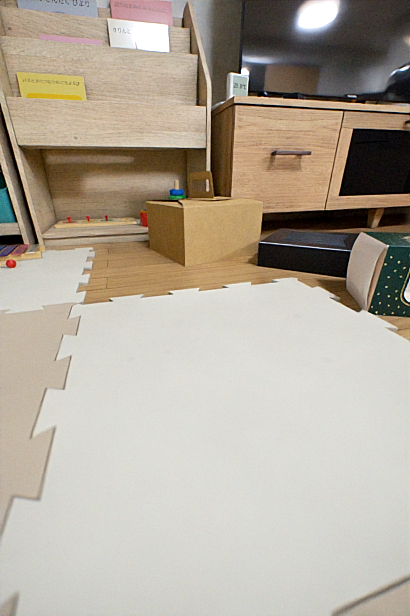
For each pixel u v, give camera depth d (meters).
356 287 0.476
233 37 1.042
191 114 0.852
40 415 0.250
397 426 0.234
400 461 0.205
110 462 0.207
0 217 0.843
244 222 0.731
